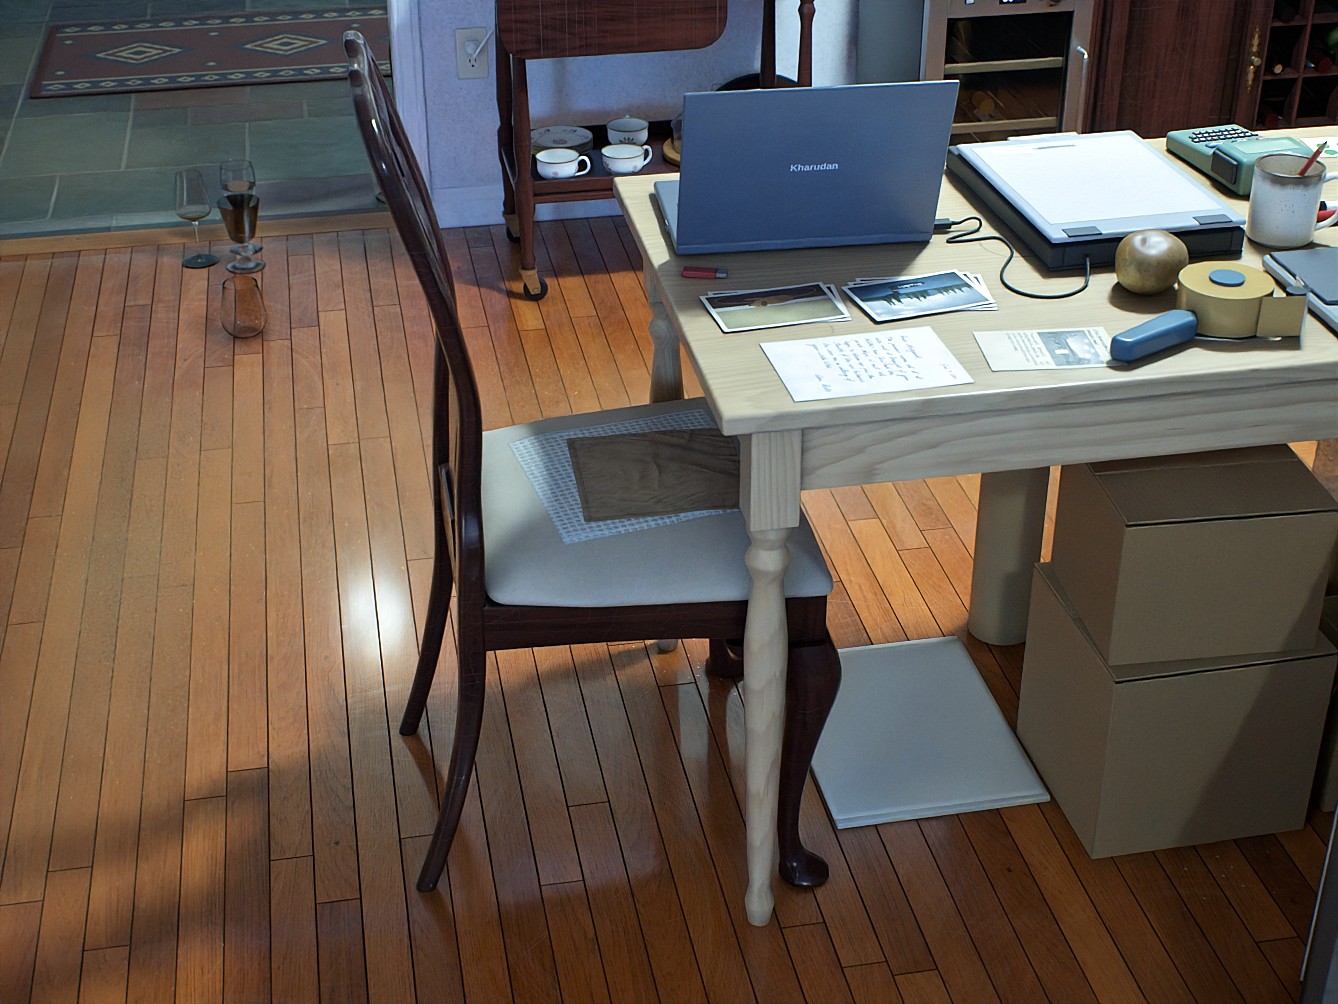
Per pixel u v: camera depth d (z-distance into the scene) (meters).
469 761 2.383
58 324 4.000
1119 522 2.334
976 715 2.790
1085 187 2.451
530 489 2.415
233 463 3.478
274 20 5.882
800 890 2.483
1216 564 2.356
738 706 2.829
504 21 3.719
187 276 4.211
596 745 2.751
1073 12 3.887
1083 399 2.084
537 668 2.917
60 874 2.520
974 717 2.786
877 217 2.380
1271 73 4.199
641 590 2.263
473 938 2.411
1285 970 2.352
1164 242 2.240
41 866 2.534
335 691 2.869
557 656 2.944
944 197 2.552
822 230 2.384
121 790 2.670
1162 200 2.410
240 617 3.043
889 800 2.625
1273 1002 2.306
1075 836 2.571
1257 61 4.075
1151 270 2.226
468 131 4.356
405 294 4.120
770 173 2.307
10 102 5.246
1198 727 2.453
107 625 3.026
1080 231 2.323
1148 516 2.321
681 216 2.339
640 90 4.381
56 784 2.682
